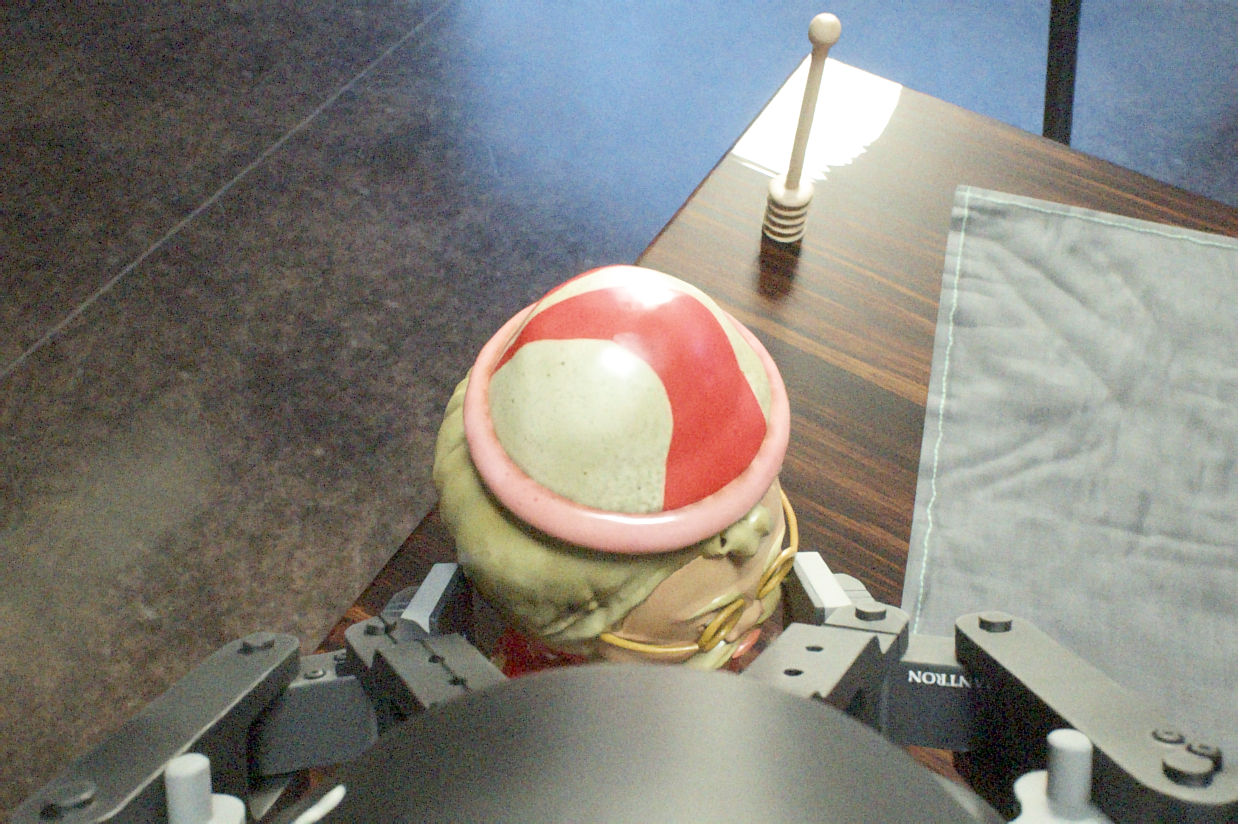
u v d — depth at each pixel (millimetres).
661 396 157
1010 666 143
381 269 1467
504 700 79
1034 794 123
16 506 1246
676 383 158
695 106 1672
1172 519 383
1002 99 1686
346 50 1751
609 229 1514
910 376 421
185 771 120
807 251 461
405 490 1262
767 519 172
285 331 1402
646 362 156
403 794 69
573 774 65
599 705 75
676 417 158
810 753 72
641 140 1625
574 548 167
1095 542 377
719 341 165
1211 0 1845
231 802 127
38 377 1356
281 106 1667
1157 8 1831
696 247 462
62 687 1120
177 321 1411
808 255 459
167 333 1399
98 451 1291
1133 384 418
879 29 1791
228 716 137
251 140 1621
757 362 176
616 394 155
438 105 1671
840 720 81
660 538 160
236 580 1192
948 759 334
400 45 1759
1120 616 361
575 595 175
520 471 164
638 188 1564
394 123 1645
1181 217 474
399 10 1816
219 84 1698
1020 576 369
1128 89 1703
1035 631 156
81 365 1368
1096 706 129
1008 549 375
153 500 1252
